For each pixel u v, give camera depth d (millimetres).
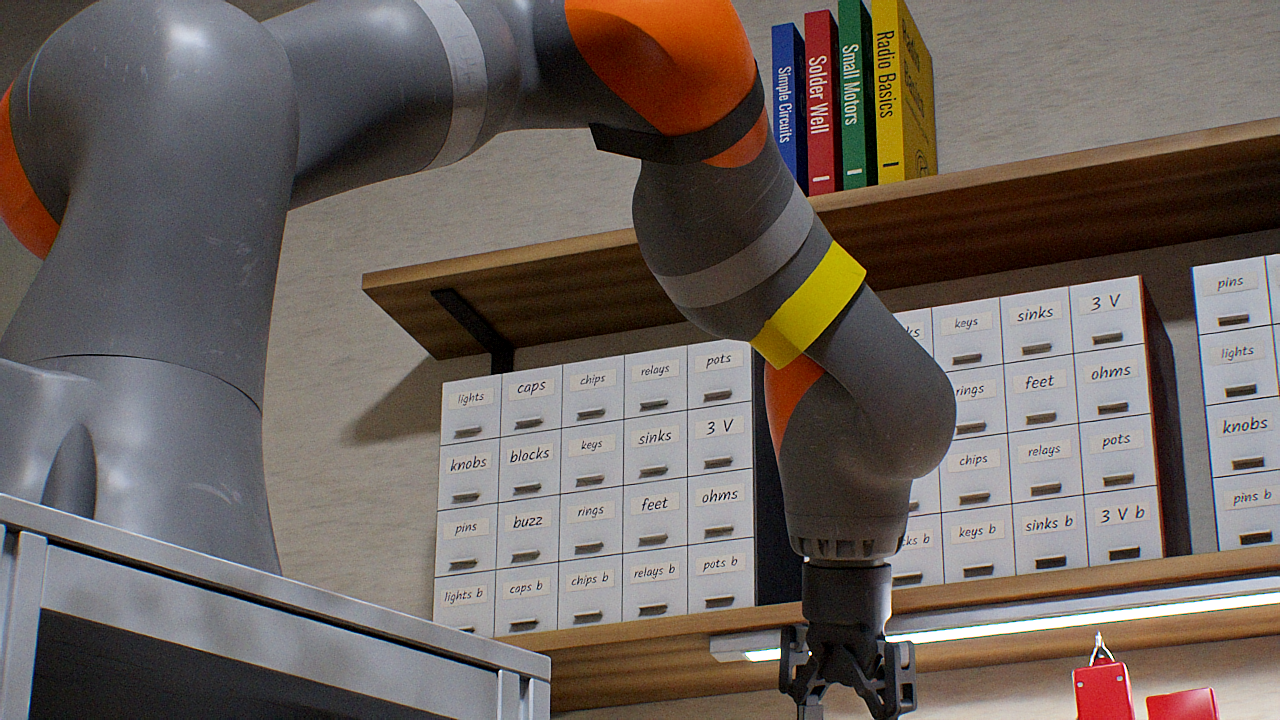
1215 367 2300
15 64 3232
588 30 1865
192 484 1467
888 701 2084
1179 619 2326
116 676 1485
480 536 2501
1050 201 2479
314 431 2843
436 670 1435
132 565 1315
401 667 1418
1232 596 2214
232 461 1504
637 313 2709
